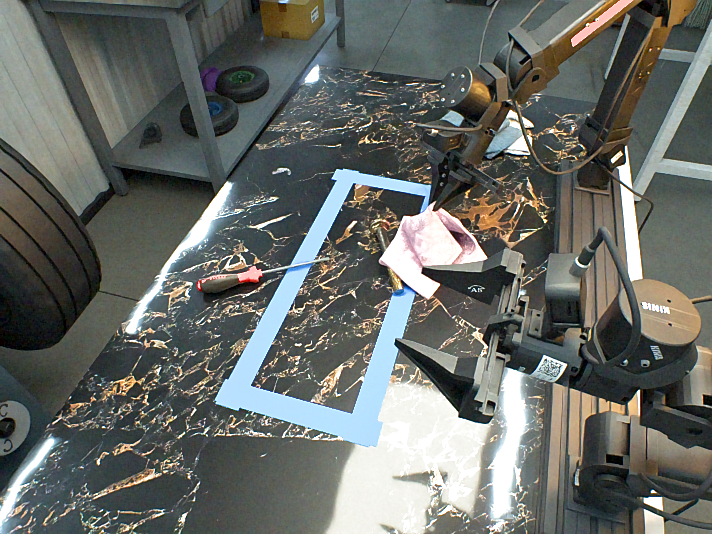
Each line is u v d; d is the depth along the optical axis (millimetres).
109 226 2075
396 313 835
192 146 2108
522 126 728
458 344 791
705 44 1586
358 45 3191
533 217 988
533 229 964
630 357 365
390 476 655
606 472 495
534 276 884
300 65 2589
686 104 1746
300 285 880
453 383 434
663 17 705
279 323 825
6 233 831
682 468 467
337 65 3006
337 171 1097
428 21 3438
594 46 3155
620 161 909
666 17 708
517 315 422
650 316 356
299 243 950
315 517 622
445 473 656
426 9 3588
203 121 1751
